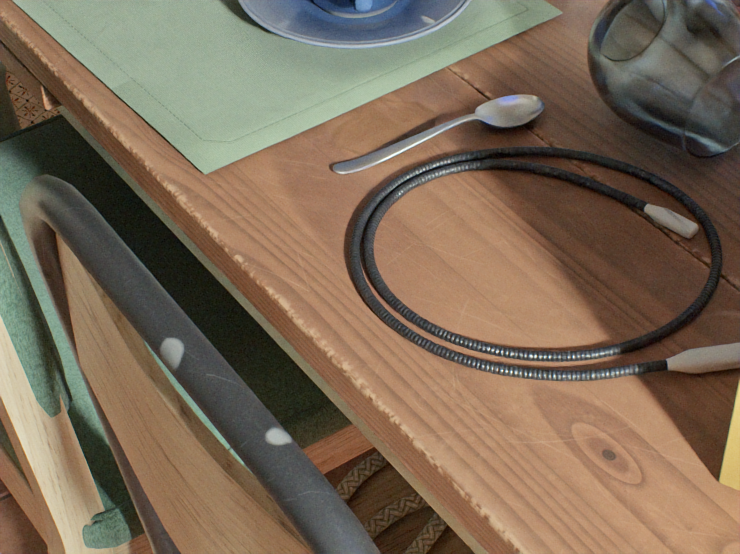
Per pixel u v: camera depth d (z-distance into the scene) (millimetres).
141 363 737
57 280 863
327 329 809
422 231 864
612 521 711
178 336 680
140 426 784
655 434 749
